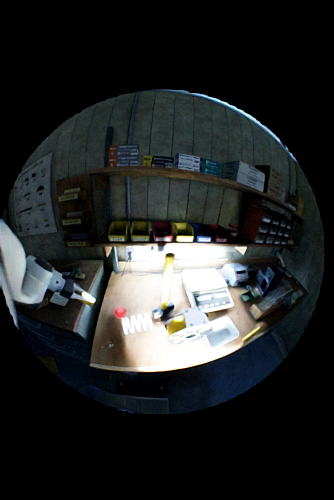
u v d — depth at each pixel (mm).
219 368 825
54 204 607
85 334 463
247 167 454
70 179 544
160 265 914
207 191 726
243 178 490
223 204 780
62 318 391
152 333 498
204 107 375
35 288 233
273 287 632
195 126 482
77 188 584
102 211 705
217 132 502
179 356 401
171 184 680
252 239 721
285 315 490
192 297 646
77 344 499
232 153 585
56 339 487
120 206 708
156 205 737
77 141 428
